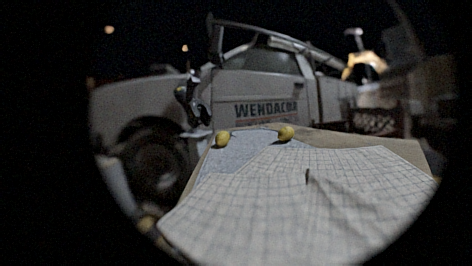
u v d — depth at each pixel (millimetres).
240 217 67
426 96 619
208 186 110
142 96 500
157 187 425
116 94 353
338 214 58
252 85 1030
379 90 2971
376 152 145
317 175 120
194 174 138
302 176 137
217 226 51
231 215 68
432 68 513
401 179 60
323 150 219
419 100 882
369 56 4301
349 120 1033
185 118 686
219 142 273
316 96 1511
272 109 1104
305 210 73
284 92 1214
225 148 280
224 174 148
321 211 68
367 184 83
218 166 175
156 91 574
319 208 73
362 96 6536
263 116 1043
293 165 177
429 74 556
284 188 114
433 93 520
